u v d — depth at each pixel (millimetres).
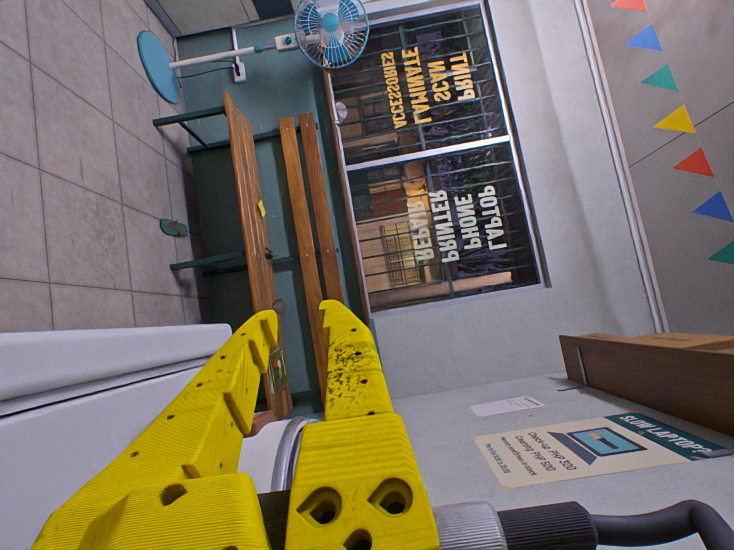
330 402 84
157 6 2250
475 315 2278
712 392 1081
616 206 2297
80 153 1494
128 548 50
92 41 1685
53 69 1432
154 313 1784
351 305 2320
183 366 528
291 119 2373
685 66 1790
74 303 1339
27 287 1173
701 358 1099
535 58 2409
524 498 920
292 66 2485
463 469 1141
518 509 63
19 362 288
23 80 1292
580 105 2367
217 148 2430
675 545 678
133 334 421
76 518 63
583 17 2419
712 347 1209
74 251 1379
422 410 1898
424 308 2356
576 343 1841
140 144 1914
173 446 78
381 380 89
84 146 1523
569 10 2428
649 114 2060
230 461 90
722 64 1613
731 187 1670
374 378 89
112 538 52
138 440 81
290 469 385
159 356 459
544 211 2316
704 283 1899
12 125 1220
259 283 2028
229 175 2436
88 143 1548
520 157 2396
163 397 447
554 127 2362
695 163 1570
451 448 1325
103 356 372
